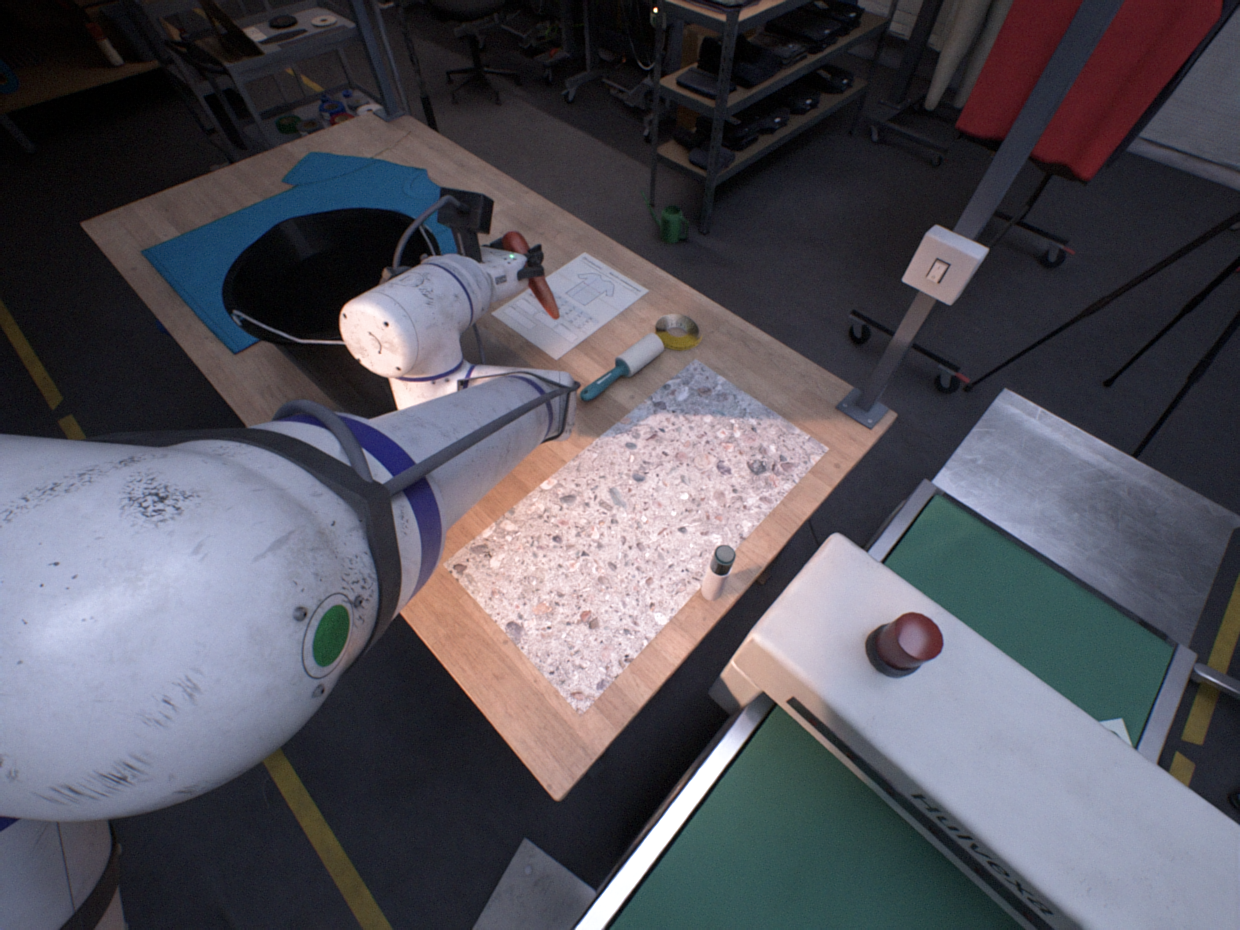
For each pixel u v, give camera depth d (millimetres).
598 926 709
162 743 162
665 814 777
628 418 1031
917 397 2249
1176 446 2130
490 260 791
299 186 1435
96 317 2438
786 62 2519
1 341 2350
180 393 2207
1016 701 608
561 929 1307
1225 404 2251
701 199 3007
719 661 1663
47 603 149
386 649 1669
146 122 3381
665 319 1162
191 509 177
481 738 1539
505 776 1489
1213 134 3049
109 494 169
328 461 242
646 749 1530
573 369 1099
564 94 3650
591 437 1008
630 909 715
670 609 832
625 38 3256
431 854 1393
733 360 1119
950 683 618
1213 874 525
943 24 3443
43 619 148
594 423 1025
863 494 1992
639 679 777
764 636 644
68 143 3234
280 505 203
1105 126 1502
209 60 2069
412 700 1591
